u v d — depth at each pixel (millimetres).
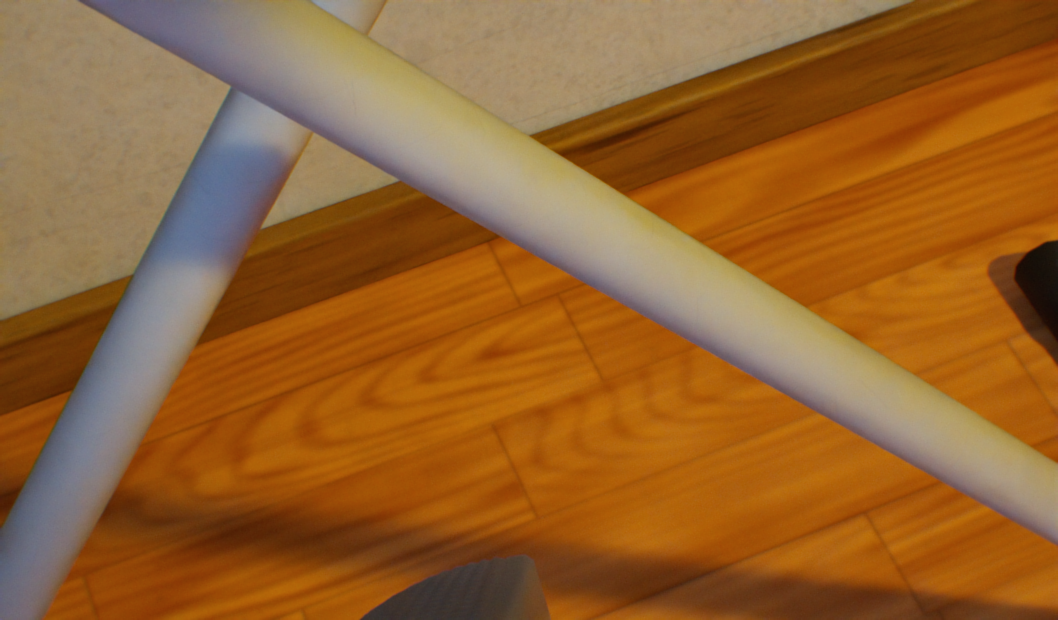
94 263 1000
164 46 425
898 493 969
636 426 1001
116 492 1000
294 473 999
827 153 1089
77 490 602
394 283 1061
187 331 572
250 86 436
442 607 127
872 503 967
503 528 973
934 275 1039
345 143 460
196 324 572
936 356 1012
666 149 1069
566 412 1008
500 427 1006
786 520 965
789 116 1086
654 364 1021
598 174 1063
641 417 1003
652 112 1048
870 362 600
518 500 982
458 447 1001
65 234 980
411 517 980
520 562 136
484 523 976
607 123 1045
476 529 974
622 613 944
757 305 557
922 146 1088
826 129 1099
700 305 542
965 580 941
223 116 539
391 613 129
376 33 964
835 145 1092
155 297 565
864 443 986
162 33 418
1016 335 1015
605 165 1061
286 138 535
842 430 991
